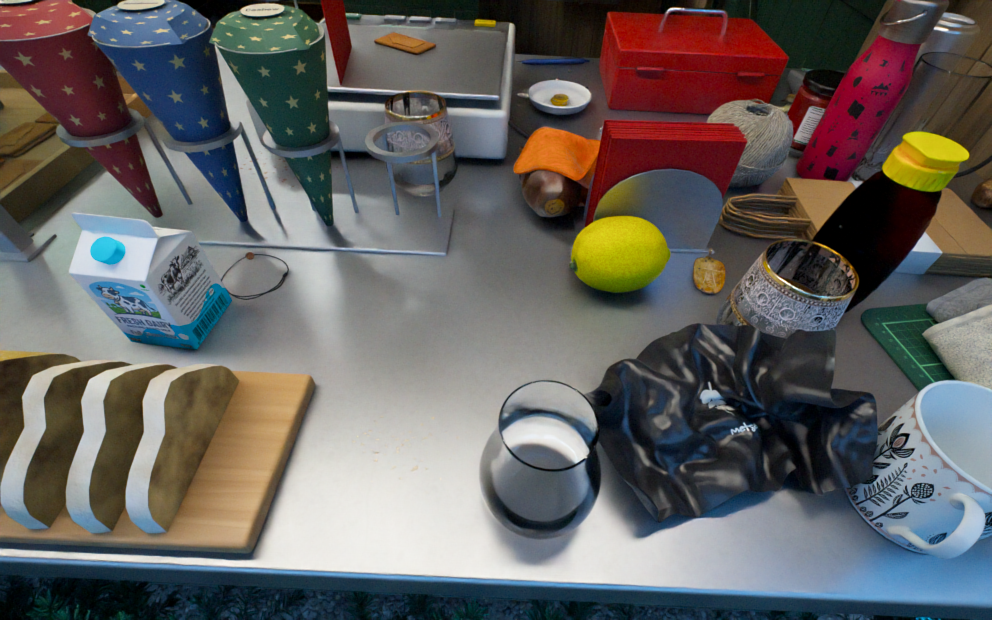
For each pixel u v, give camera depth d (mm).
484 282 473
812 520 326
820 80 628
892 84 510
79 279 350
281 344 411
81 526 282
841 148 567
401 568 296
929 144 343
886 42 499
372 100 572
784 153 566
